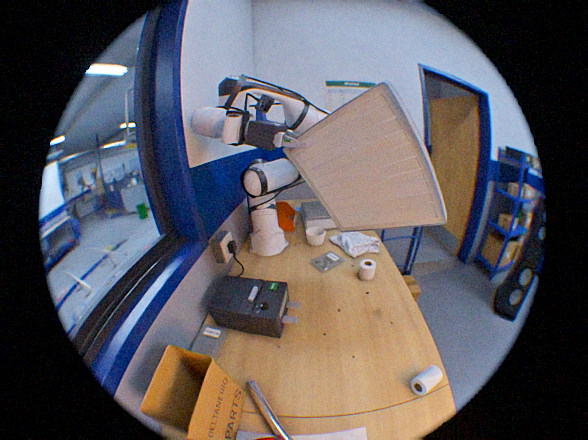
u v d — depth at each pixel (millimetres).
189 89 435
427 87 1803
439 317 1180
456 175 1733
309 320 501
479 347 714
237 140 430
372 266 611
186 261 451
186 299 440
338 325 473
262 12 847
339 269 702
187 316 428
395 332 412
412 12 645
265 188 650
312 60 1053
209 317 516
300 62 1066
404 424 163
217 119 411
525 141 860
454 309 1189
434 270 1732
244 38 820
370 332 432
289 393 300
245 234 985
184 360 254
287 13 853
